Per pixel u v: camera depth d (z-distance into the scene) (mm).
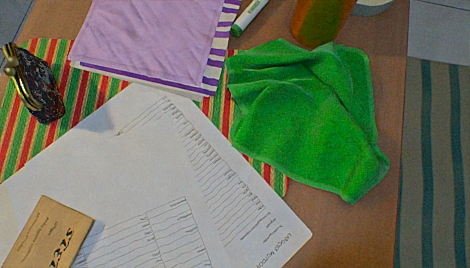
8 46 394
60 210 393
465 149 1191
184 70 454
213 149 425
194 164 418
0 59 1278
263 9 495
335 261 389
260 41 478
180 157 420
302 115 441
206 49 464
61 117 435
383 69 467
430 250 1084
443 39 1336
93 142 424
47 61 460
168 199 403
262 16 491
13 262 377
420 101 1245
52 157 417
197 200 404
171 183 409
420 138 1201
